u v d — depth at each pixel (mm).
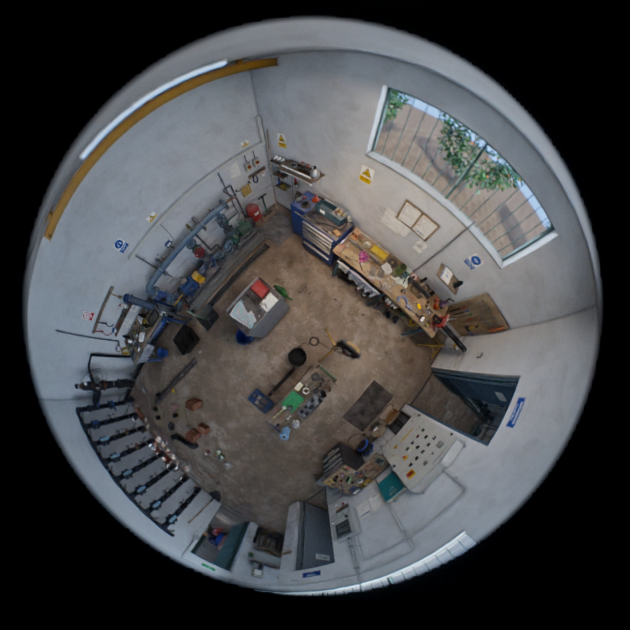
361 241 2477
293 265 3320
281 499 2212
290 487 2319
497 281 1300
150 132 653
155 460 1749
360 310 3141
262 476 2374
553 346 532
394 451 1720
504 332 1528
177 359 2882
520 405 682
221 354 2939
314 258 3356
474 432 2382
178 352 2915
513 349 1213
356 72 513
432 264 2064
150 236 1747
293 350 2840
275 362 2930
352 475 1731
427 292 2194
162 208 1640
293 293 3199
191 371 2843
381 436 2529
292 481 2364
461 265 1657
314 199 2557
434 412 2678
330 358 2954
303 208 2577
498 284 1307
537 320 908
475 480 537
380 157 1399
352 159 1602
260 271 3292
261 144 2052
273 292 2287
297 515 1747
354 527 906
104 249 1102
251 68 503
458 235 1391
